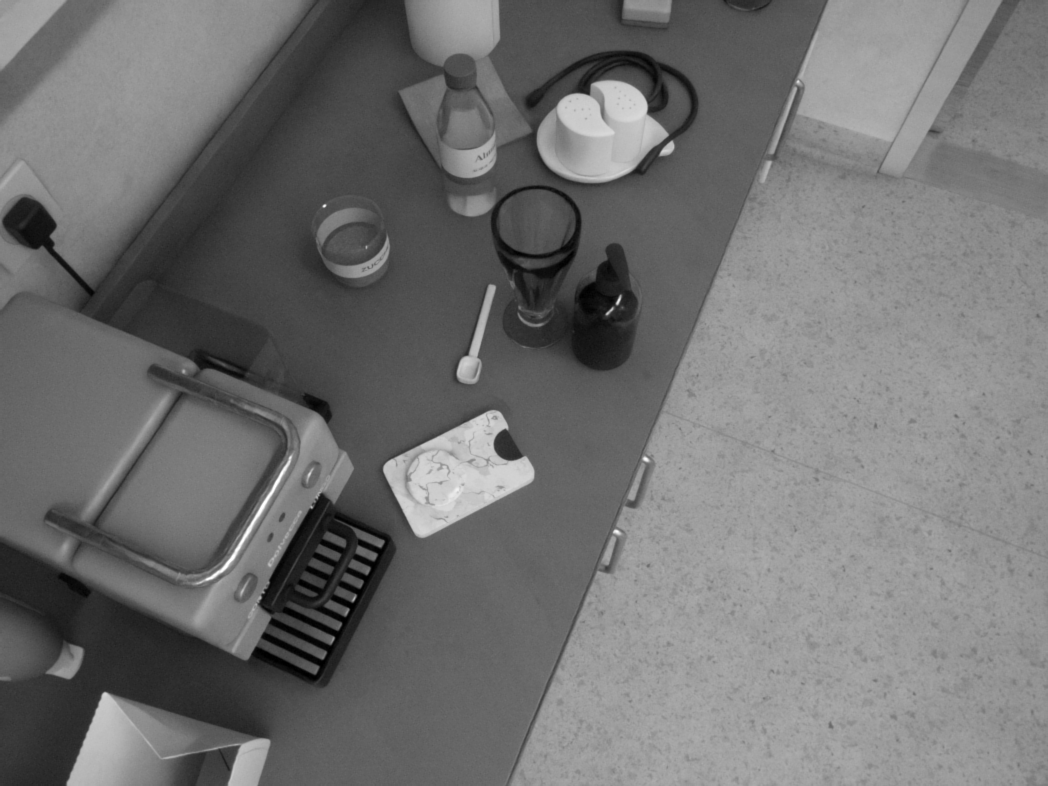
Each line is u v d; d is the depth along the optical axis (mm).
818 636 1709
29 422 635
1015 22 2435
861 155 2194
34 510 605
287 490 618
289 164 1110
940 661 1683
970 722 1634
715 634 1715
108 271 1014
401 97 1125
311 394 964
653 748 1626
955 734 1625
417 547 884
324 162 1110
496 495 895
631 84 1157
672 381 961
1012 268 2076
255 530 577
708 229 1050
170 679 832
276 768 795
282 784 789
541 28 1207
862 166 2214
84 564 588
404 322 1002
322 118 1143
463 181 1003
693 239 1044
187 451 622
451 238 1053
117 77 918
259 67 1142
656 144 1095
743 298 2056
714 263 1028
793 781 1596
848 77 2024
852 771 1601
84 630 855
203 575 560
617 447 928
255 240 1058
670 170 1092
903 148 2118
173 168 1055
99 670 837
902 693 1659
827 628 1715
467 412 950
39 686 832
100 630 854
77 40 853
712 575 1767
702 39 1191
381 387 966
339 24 1197
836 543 1790
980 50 2023
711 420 1919
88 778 621
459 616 852
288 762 797
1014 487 1835
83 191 932
